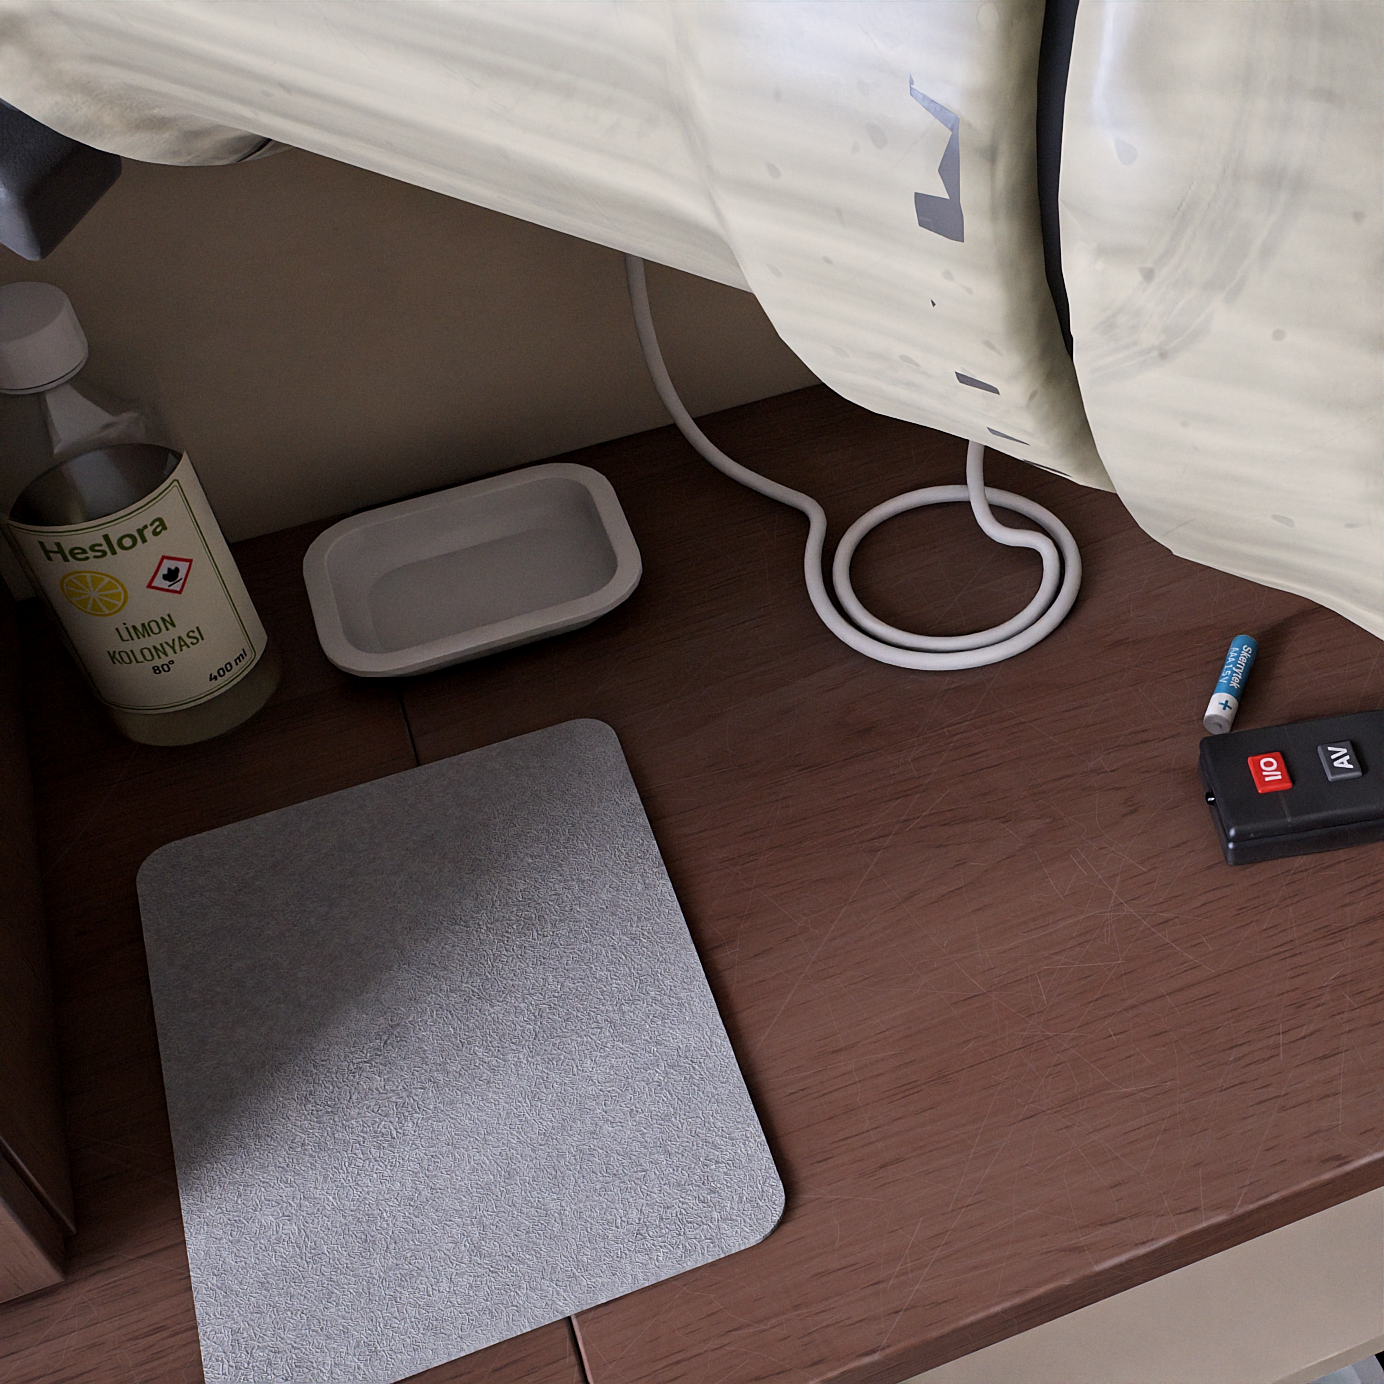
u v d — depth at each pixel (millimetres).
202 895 679
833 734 726
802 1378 563
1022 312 112
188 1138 615
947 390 122
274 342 751
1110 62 93
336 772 719
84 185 327
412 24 128
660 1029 639
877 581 780
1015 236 109
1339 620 761
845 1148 612
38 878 681
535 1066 630
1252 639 741
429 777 713
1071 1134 613
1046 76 104
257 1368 565
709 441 809
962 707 734
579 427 832
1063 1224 593
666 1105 620
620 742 726
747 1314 576
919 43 102
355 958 660
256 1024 643
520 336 791
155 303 722
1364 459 105
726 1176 603
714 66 110
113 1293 584
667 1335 572
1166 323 101
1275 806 673
